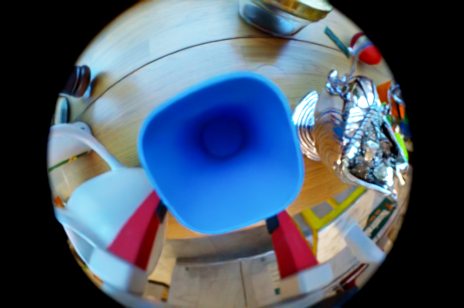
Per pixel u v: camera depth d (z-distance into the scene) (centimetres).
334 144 7.1
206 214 6.8
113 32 7.2
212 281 101.4
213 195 8.5
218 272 113.1
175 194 6.0
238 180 9.5
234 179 9.8
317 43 10.9
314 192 17.8
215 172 11.4
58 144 5.1
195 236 18.6
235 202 7.4
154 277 169.3
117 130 12.9
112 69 10.0
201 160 11.5
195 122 9.7
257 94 5.2
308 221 38.7
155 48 10.3
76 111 10.3
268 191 7.0
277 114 5.1
